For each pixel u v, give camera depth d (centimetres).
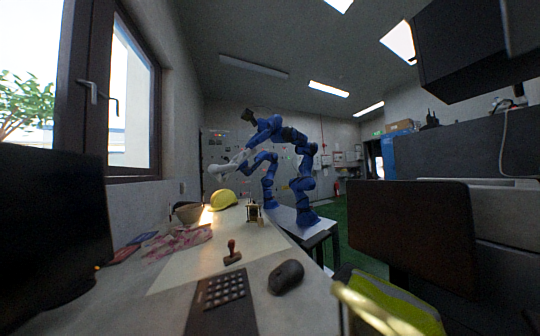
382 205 56.3
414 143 94.8
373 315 14.3
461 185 38.5
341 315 17.5
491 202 38.9
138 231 59.6
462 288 36.3
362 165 478.0
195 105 190.9
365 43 168.6
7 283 14.4
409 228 47.8
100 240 26.6
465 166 72.8
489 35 35.3
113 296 27.7
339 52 181.4
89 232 24.7
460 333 33.8
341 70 217.4
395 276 54.9
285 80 235.8
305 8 126.7
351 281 50.6
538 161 53.2
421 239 44.6
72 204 22.5
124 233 51.4
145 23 74.6
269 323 21.5
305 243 57.8
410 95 254.4
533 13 11.0
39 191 18.5
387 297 43.7
